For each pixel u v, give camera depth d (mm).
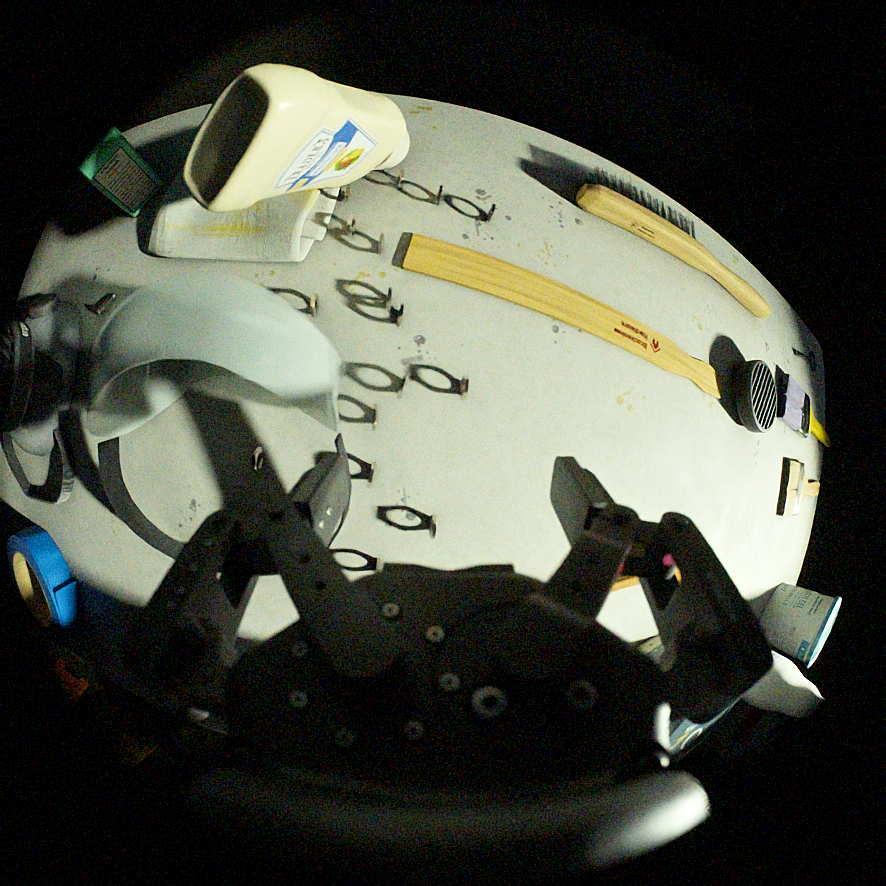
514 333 203
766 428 230
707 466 242
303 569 61
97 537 153
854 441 1726
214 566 67
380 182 183
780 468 276
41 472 136
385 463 193
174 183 138
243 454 177
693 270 234
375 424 178
